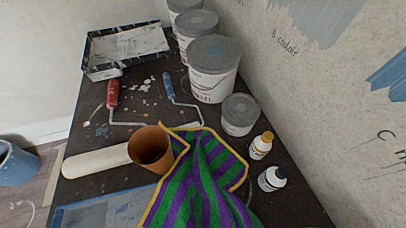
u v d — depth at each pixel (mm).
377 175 237
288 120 398
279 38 359
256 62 477
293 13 307
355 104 241
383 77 203
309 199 355
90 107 529
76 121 499
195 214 330
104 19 761
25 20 692
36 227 1011
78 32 776
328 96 278
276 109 436
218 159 410
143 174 398
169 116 497
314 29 274
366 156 245
